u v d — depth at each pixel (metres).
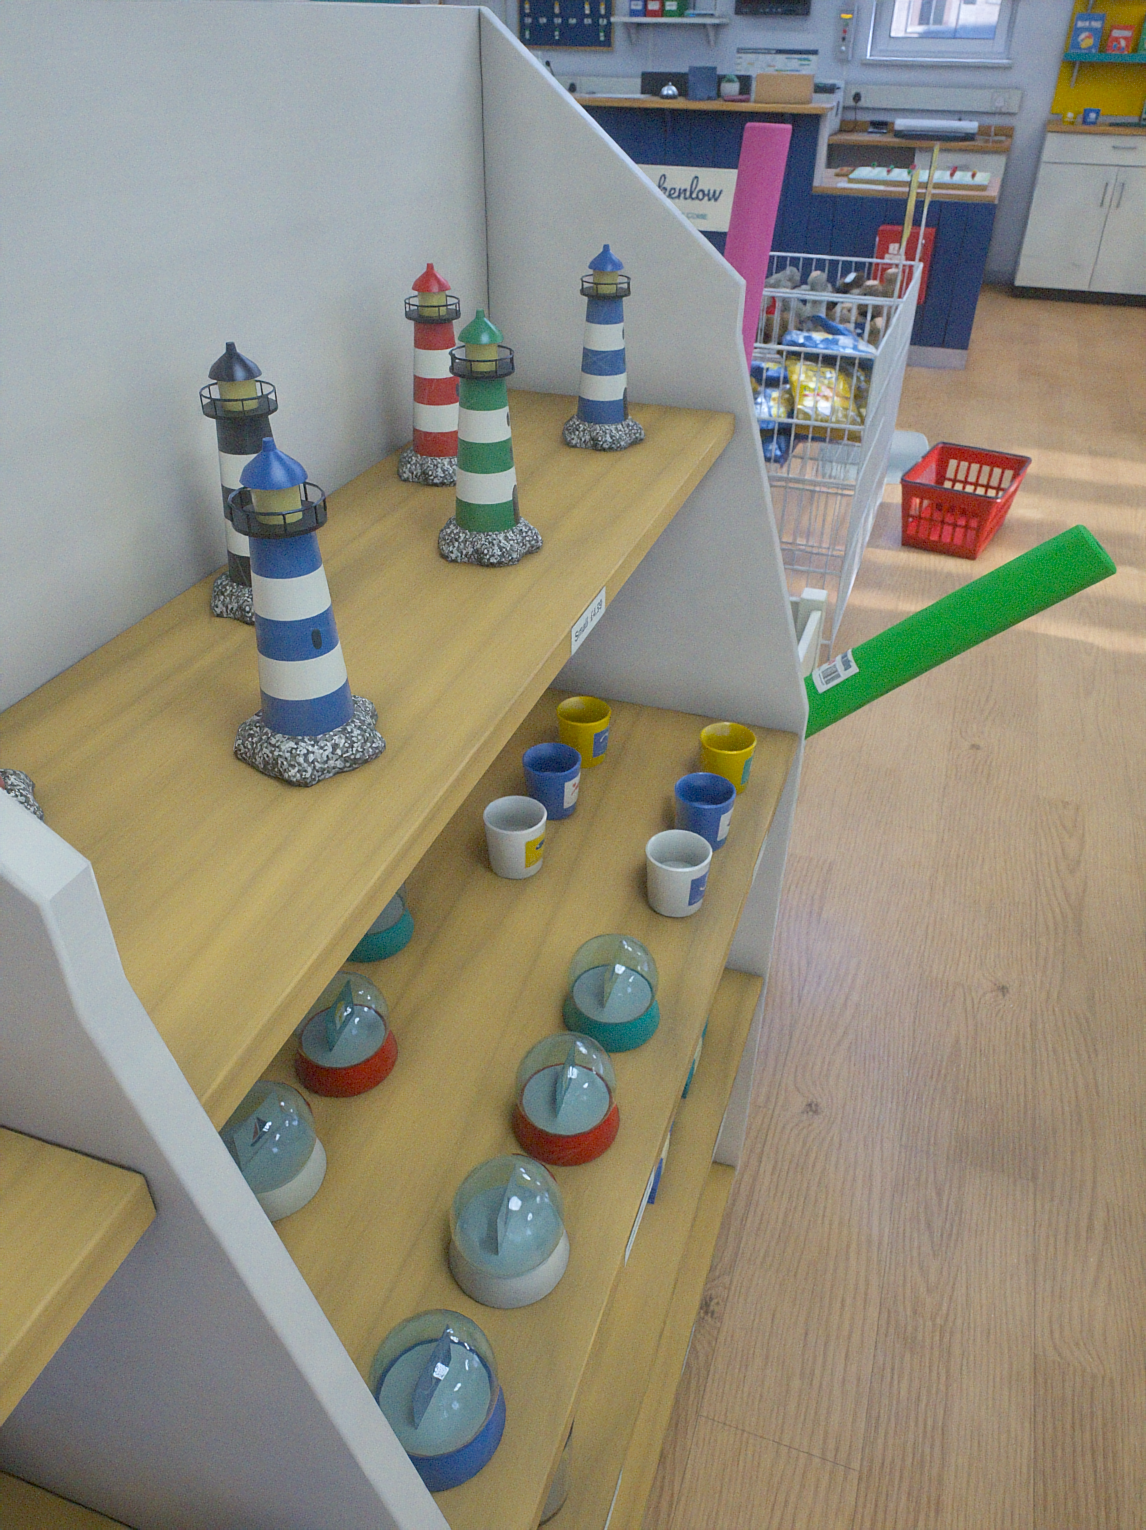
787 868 2.175
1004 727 2.619
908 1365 1.375
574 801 0.961
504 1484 0.527
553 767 0.978
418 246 0.822
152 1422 0.429
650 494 0.775
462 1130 0.693
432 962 0.815
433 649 0.583
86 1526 0.510
